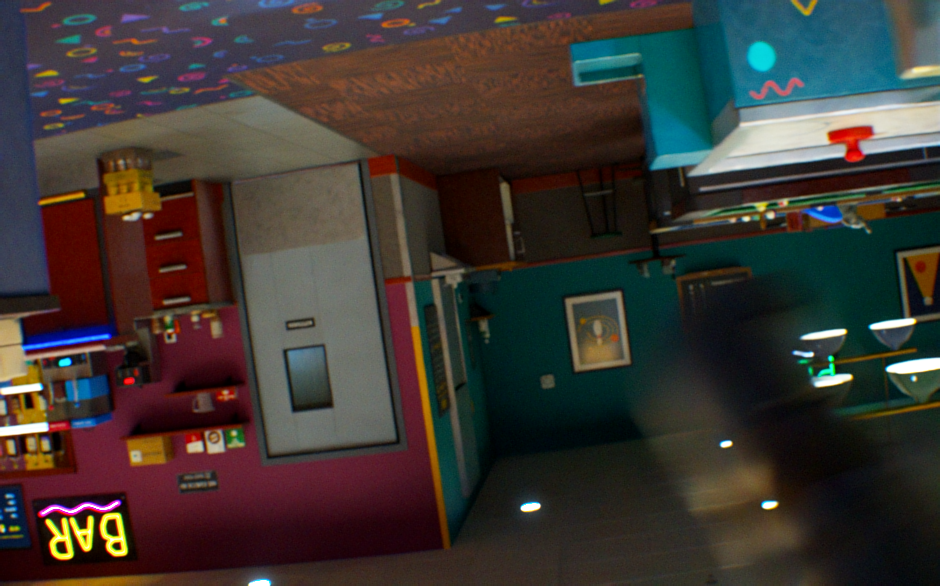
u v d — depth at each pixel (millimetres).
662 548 7892
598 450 12575
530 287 12990
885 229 12647
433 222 10492
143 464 8799
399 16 4301
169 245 8343
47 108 4851
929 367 6160
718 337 122
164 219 8341
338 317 8887
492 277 11185
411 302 8808
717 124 1960
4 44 2789
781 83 1686
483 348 13048
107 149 6311
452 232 11065
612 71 2345
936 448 9593
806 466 107
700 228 12821
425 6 4201
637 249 12877
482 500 10648
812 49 1681
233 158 7614
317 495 8908
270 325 8933
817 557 100
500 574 7844
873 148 2636
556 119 8059
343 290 8879
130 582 8819
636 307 12900
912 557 93
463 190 11047
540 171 12212
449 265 9969
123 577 9024
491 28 4751
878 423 109
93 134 5740
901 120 2223
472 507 10363
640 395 12920
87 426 9053
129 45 4021
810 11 1679
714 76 1895
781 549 104
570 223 12937
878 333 8789
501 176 12157
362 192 8851
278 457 8933
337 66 5085
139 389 9007
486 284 11223
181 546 9012
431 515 8839
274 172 8798
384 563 8612
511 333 13019
